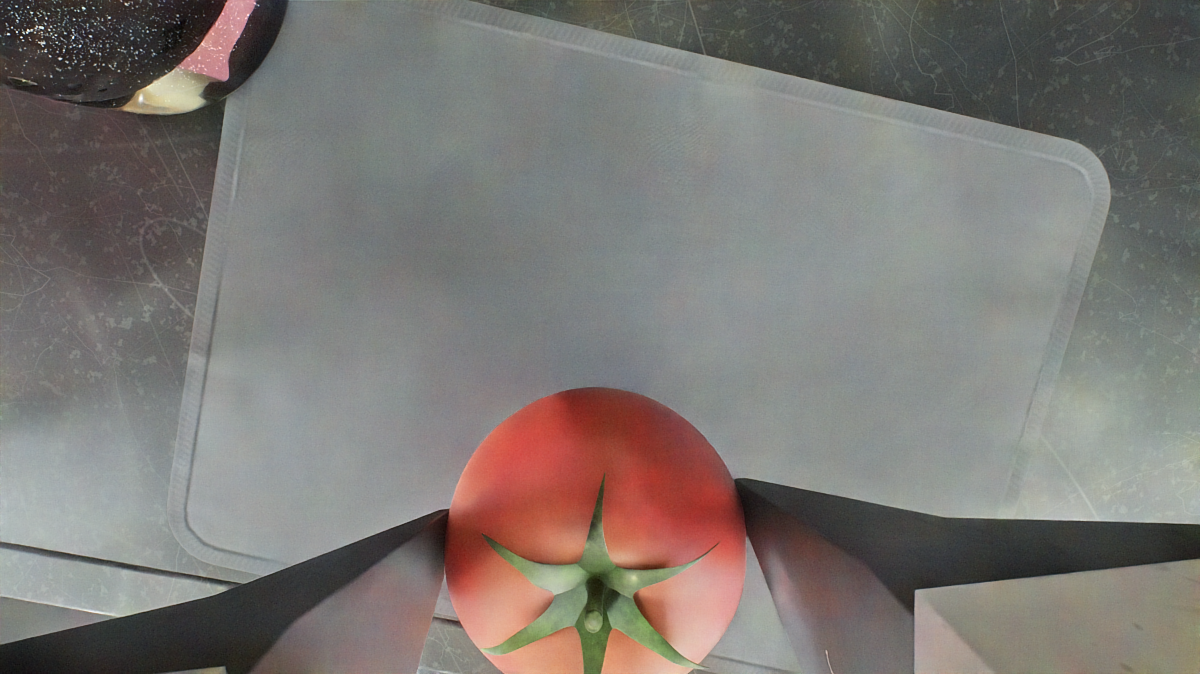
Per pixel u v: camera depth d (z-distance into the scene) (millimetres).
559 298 123
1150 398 128
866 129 119
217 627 52
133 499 132
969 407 125
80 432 130
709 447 96
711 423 126
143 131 123
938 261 122
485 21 117
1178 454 129
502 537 82
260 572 130
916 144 119
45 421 130
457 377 125
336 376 125
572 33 117
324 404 126
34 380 129
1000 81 121
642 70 118
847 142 119
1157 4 119
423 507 128
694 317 123
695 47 121
